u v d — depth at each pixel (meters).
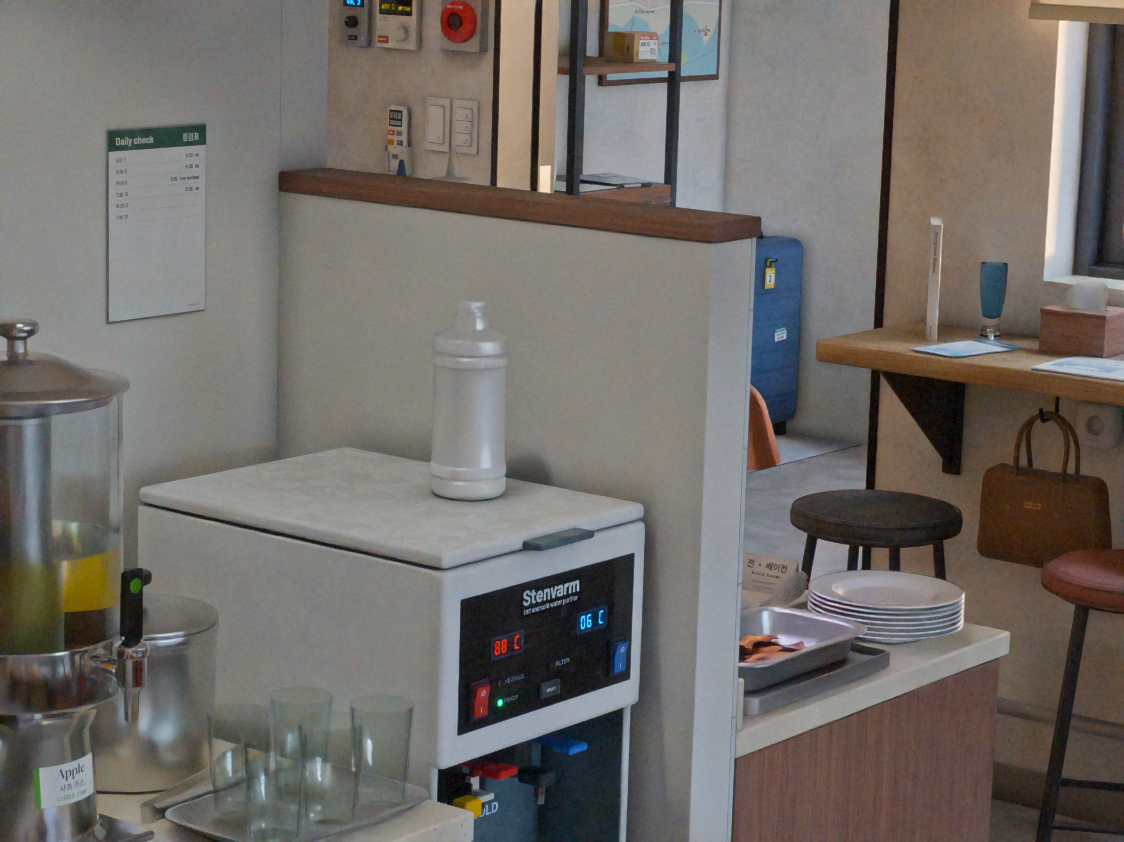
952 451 5.710
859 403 9.410
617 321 3.045
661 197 8.679
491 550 2.830
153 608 2.811
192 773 2.817
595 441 3.085
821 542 7.988
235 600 2.962
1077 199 5.605
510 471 3.165
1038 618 5.646
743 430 3.048
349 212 3.264
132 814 2.730
